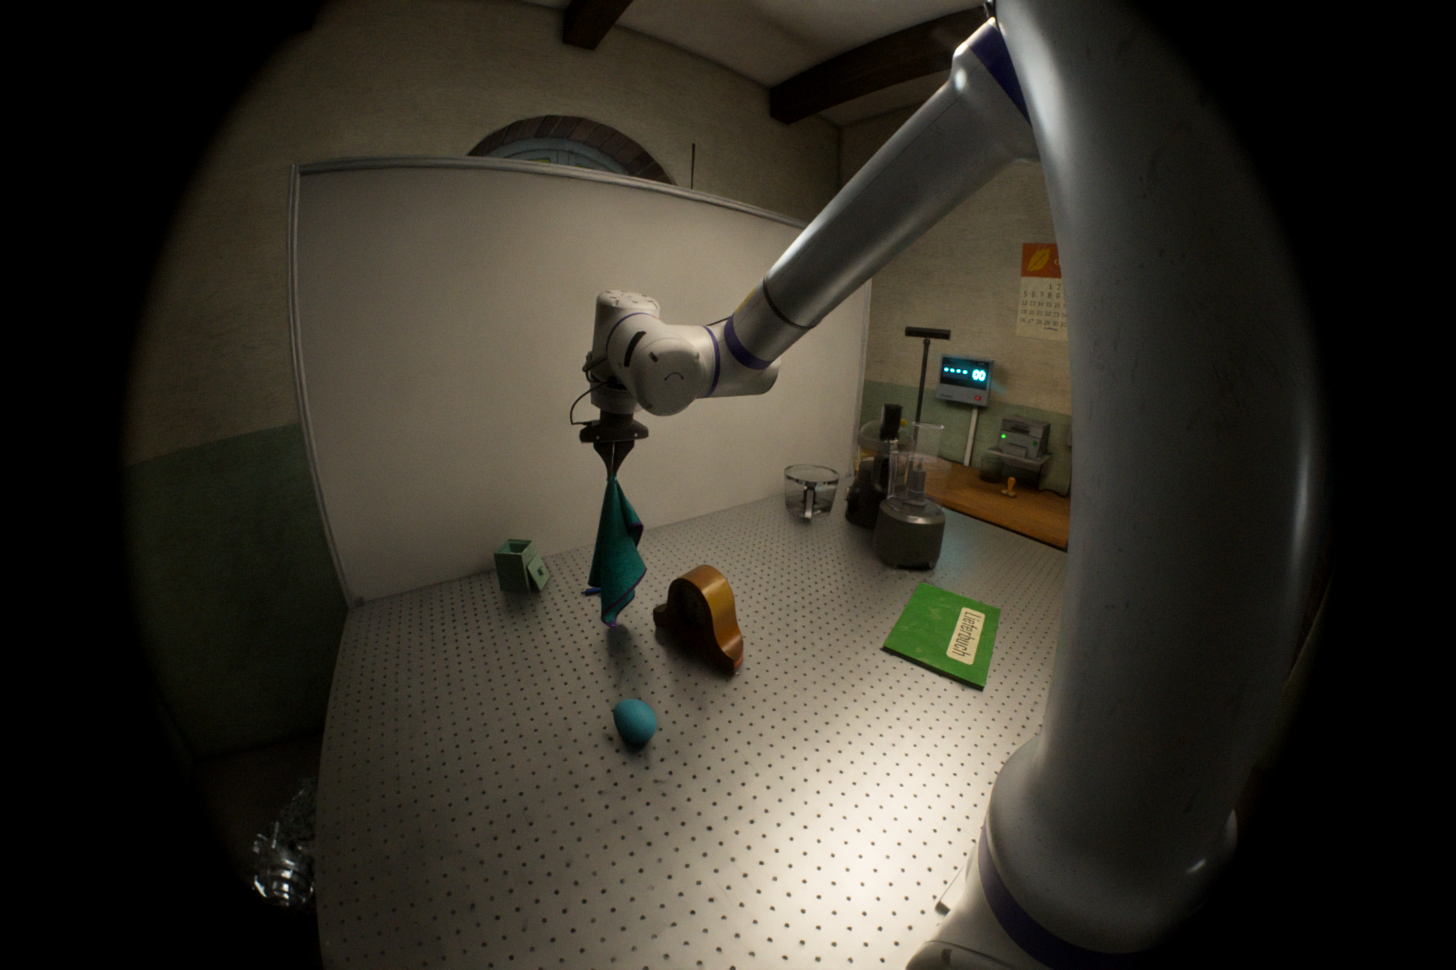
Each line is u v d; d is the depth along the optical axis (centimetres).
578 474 110.2
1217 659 8.2
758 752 57.4
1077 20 7.6
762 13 122.8
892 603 94.0
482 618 82.8
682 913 35.9
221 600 90.9
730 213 116.3
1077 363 13.6
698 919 35.4
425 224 71.8
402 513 84.5
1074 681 13.9
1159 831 9.1
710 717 63.5
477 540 97.4
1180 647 9.3
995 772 51.1
